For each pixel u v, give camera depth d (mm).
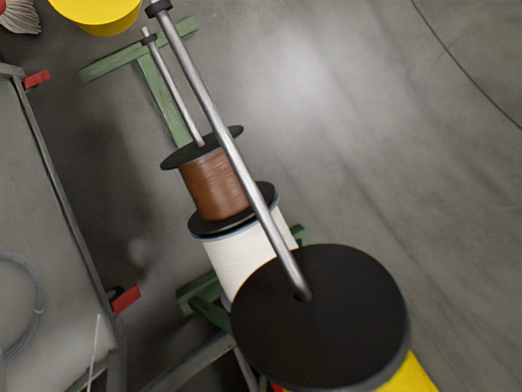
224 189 775
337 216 1284
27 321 1013
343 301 463
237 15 1445
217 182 779
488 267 1265
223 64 1404
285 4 1453
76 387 974
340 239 1269
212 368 1201
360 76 1388
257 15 1444
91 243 1276
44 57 1419
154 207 1298
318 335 440
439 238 1275
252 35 1427
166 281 1247
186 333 1216
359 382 397
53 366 995
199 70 1400
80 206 1302
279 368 428
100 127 1360
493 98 1368
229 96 1378
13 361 999
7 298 1025
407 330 421
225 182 777
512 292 1257
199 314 1226
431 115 1355
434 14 1436
